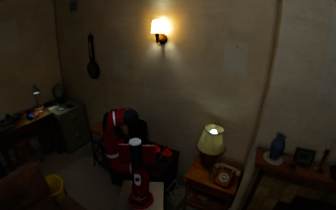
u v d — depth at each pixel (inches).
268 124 44.09
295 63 35.40
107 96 92.15
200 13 53.53
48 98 105.15
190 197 69.22
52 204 42.16
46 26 90.79
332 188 33.99
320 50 31.12
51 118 91.81
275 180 42.82
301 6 29.96
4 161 82.57
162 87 72.10
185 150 77.89
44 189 39.91
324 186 35.22
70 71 103.57
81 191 76.74
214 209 63.18
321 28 29.29
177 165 78.95
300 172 36.37
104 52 81.97
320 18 28.61
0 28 66.93
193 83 64.46
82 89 102.75
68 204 45.67
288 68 36.71
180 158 81.21
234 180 57.32
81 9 80.05
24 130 78.27
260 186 45.93
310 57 32.97
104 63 84.60
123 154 46.03
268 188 44.73
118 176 77.99
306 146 39.91
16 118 81.55
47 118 90.08
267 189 45.00
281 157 42.23
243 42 50.28
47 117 90.03
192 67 62.36
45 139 103.50
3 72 75.03
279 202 44.15
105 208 69.54
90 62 88.07
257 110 55.53
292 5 30.97
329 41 29.25
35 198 37.15
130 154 44.26
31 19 80.95
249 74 52.93
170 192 69.56
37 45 89.41
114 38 75.68
